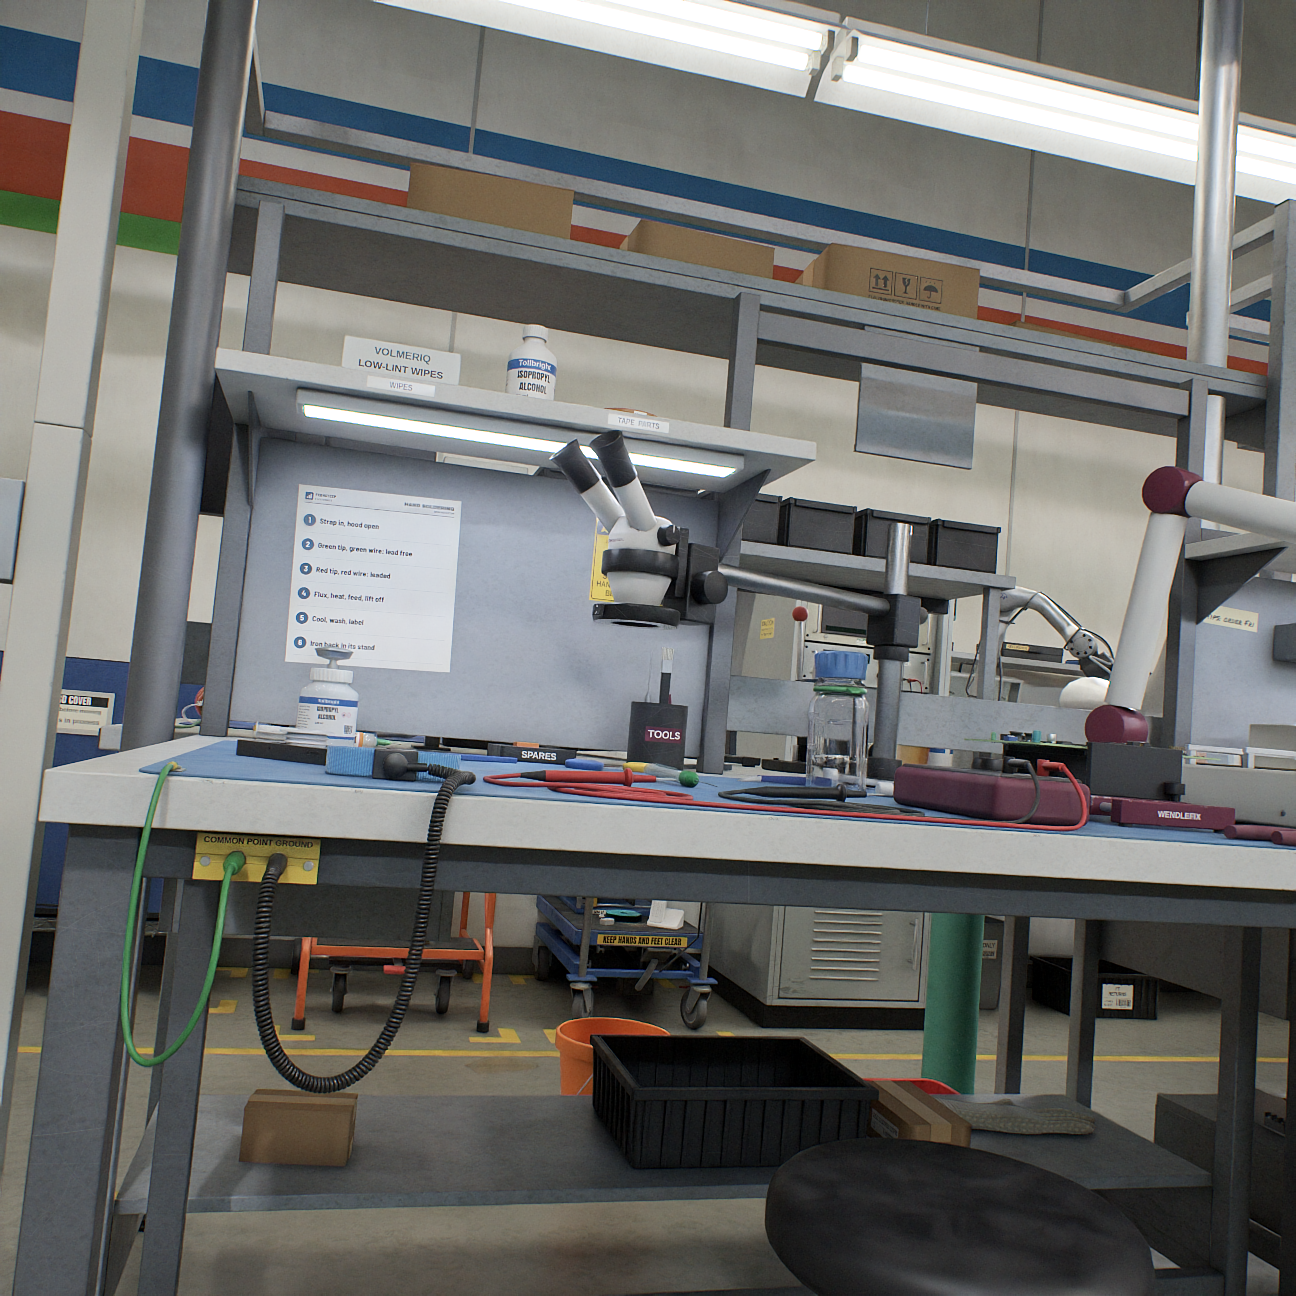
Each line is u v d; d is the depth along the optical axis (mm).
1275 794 1144
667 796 804
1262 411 1967
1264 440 1956
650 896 779
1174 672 1724
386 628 1428
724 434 1291
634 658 1511
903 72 3084
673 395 4544
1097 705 2095
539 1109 1918
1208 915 897
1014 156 5017
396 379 1197
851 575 1793
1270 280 2200
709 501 1550
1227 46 1974
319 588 1409
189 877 703
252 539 1392
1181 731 1712
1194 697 1741
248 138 4163
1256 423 1978
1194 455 1744
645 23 2911
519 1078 3031
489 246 1597
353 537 1423
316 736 924
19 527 1326
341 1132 1617
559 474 1616
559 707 1481
